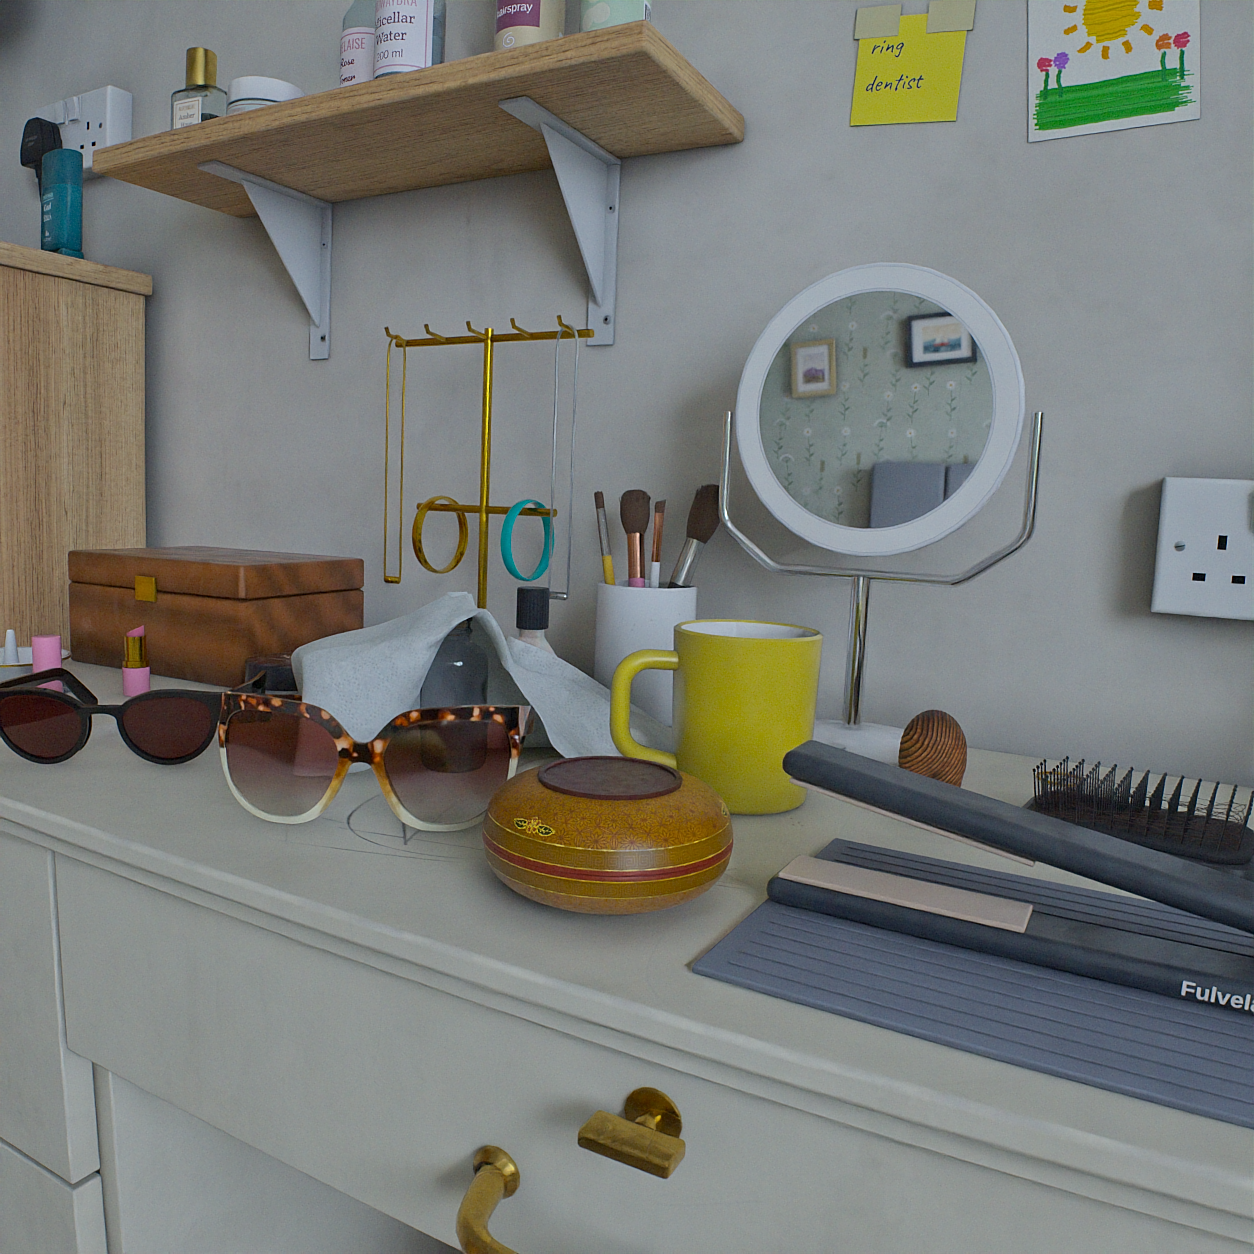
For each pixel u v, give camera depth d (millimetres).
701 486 774
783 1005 314
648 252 776
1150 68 598
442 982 356
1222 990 309
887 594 712
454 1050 364
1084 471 642
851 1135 292
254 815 475
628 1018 312
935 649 699
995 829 342
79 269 960
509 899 390
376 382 920
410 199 882
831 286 608
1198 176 593
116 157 819
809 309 616
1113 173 616
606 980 327
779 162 719
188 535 1066
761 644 491
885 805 361
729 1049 296
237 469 1020
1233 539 579
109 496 1026
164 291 1052
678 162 757
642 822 362
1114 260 621
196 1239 572
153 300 1061
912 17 663
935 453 588
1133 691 640
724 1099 312
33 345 935
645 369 787
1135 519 630
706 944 357
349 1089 394
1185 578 593
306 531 980
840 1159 294
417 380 897
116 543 1039
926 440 590
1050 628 661
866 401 605
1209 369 601
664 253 770
